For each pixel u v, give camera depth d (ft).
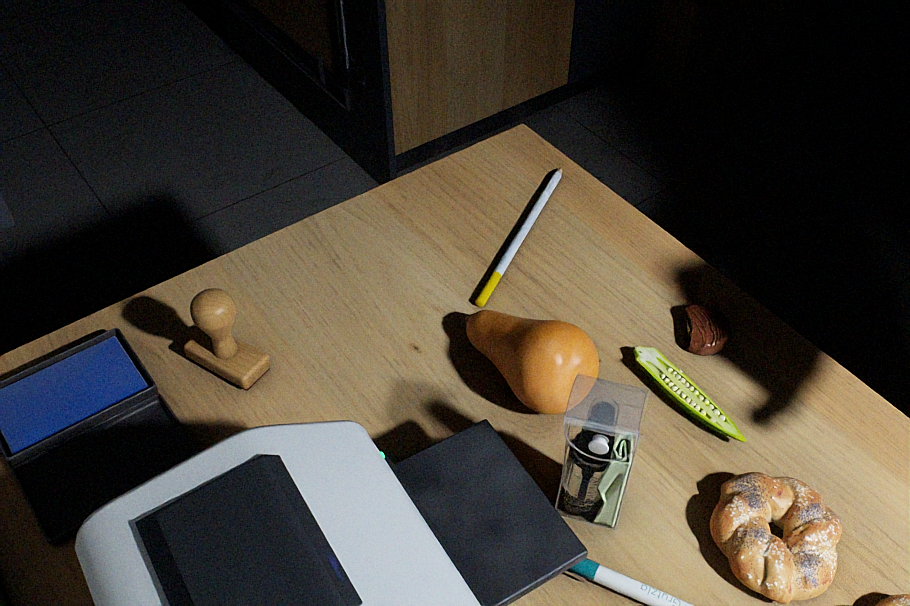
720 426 2.106
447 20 6.601
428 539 1.543
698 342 2.279
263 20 7.746
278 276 2.407
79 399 2.029
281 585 1.353
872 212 7.556
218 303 2.003
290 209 7.100
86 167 7.309
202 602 1.342
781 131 8.300
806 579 1.805
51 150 7.437
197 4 9.257
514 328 2.117
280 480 1.482
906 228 7.439
